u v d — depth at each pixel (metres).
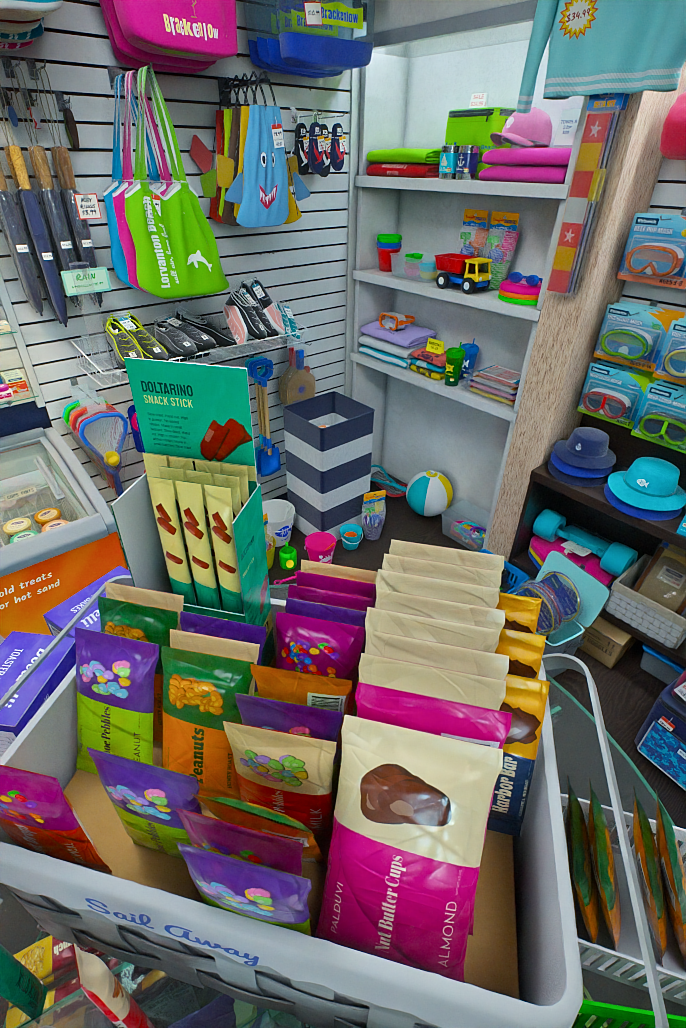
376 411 3.313
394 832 0.319
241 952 0.310
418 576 0.427
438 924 0.318
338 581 0.464
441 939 0.319
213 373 0.381
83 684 0.421
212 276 1.965
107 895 0.314
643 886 0.391
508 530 2.556
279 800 0.370
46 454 2.074
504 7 1.715
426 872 0.317
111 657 0.412
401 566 0.449
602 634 2.188
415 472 3.355
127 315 1.977
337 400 2.864
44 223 1.711
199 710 0.399
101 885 0.316
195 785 0.314
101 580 0.630
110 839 0.404
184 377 0.388
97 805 0.425
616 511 2.000
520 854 0.412
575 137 1.731
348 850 0.328
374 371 3.135
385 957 0.328
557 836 0.340
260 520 0.445
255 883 0.277
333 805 0.421
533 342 2.113
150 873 0.385
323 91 2.221
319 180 2.394
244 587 0.429
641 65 1.462
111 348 2.135
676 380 1.850
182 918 0.305
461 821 0.313
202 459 0.428
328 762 0.338
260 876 0.277
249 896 0.281
